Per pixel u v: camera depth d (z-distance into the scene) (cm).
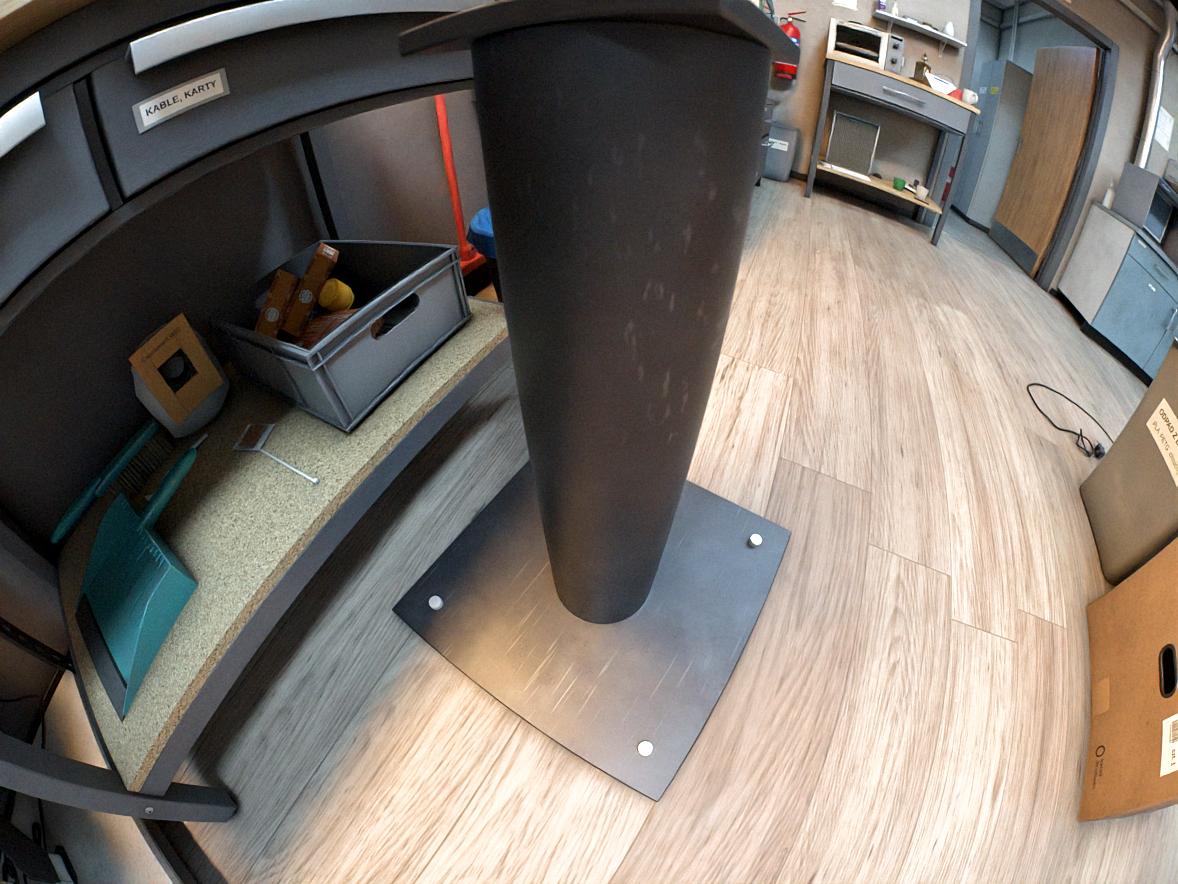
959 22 80.6
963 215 252.1
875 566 54.1
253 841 27.7
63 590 28.3
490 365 60.5
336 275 66.9
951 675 40.3
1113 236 79.3
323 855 29.2
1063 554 47.8
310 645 48.7
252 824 29.5
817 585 53.3
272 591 35.3
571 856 32.5
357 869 28.8
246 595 32.8
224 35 10.3
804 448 70.3
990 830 21.8
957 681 39.5
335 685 45.3
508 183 14.5
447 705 44.8
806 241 140.4
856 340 93.9
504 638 49.7
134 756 18.3
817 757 37.6
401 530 61.8
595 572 37.7
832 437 71.9
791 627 49.7
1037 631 40.0
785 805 34.2
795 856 29.4
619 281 15.9
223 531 37.6
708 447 71.1
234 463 44.5
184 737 24.2
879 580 52.5
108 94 6.8
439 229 104.7
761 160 166.0
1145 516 30.3
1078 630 36.5
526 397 24.8
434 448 72.7
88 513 38.0
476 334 59.4
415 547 59.8
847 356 89.0
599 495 27.8
